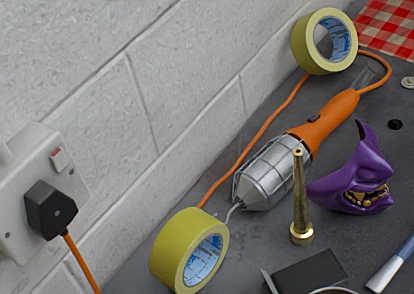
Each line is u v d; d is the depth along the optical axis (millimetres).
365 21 1144
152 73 771
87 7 632
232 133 1009
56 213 612
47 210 600
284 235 859
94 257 821
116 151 771
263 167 860
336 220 862
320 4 1098
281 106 1019
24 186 598
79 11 625
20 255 632
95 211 783
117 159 779
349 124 980
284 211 887
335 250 830
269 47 1001
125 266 864
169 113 837
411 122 962
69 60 641
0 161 587
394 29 1117
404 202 865
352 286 791
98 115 715
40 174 610
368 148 790
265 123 998
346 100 945
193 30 807
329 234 849
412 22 1123
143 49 738
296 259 831
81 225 770
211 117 932
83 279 819
